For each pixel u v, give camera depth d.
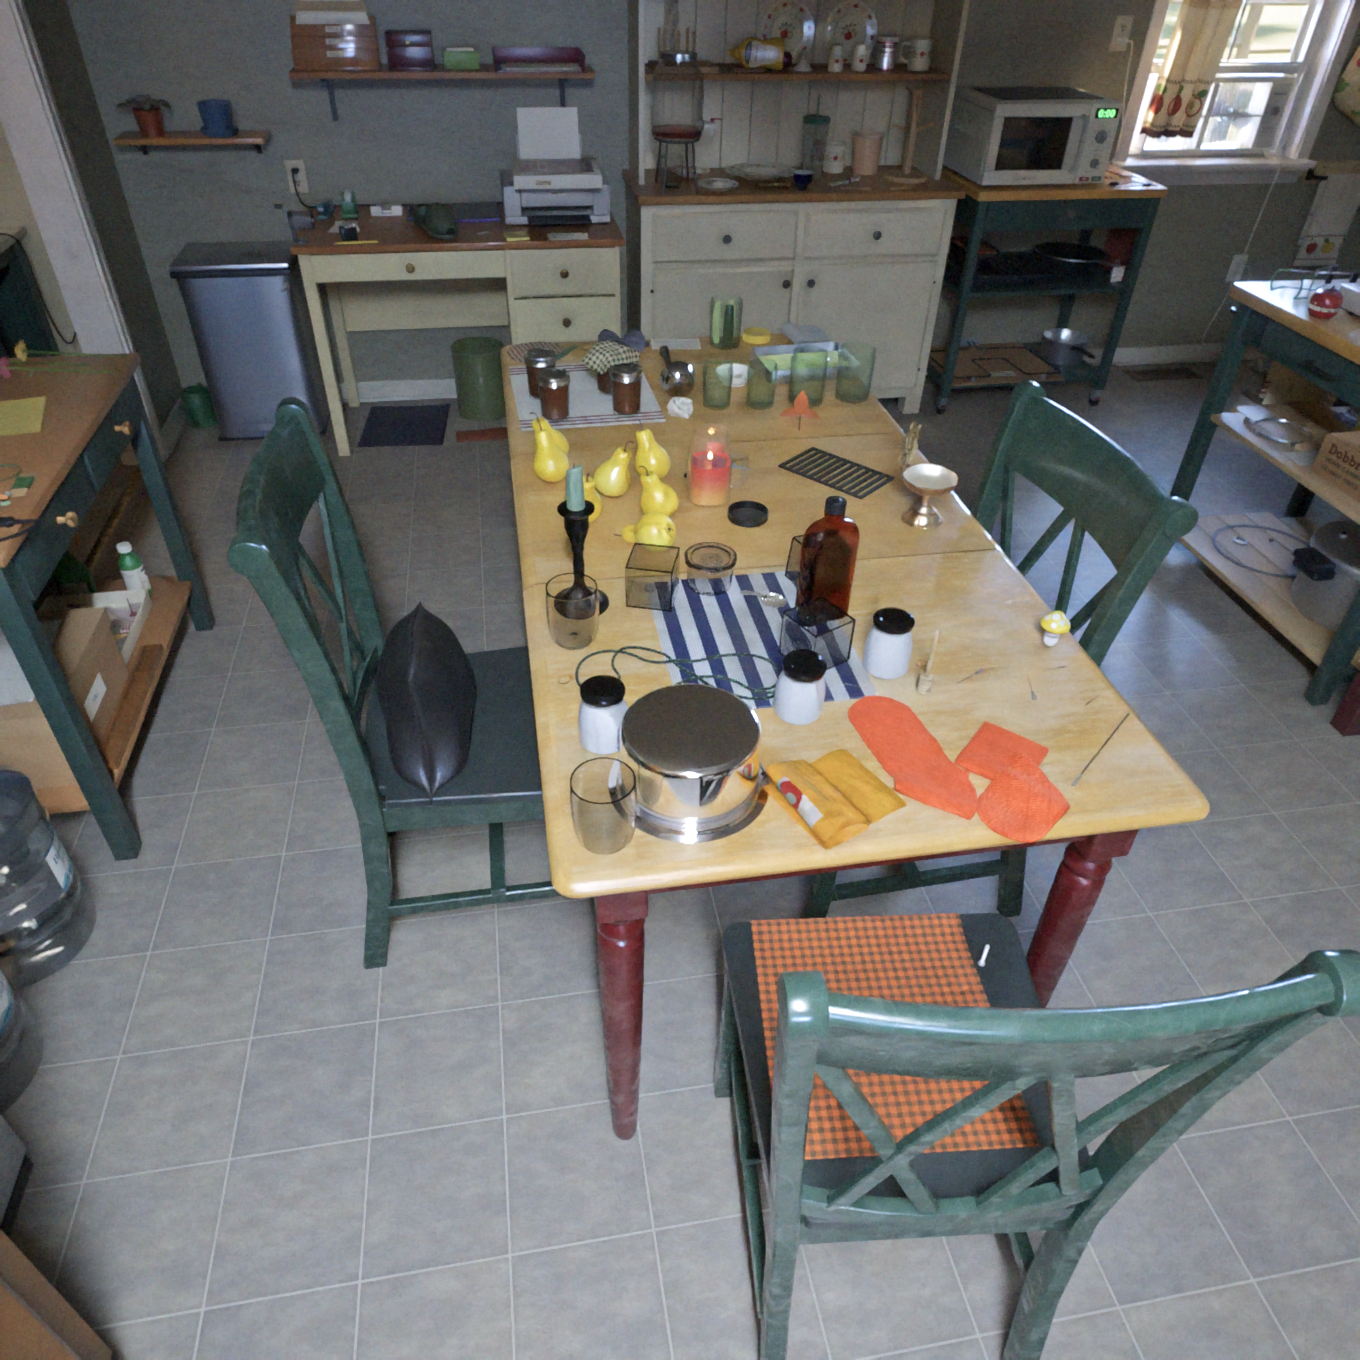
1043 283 3.916
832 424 2.210
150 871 2.143
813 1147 1.230
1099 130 3.550
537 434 1.921
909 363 3.978
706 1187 1.644
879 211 3.594
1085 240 4.177
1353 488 2.540
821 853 1.225
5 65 2.857
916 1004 0.794
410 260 3.326
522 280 3.428
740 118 3.711
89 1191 1.618
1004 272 3.888
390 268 3.330
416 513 3.393
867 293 3.771
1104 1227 1.608
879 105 3.766
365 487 3.532
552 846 1.227
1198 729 2.588
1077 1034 0.781
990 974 1.435
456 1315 1.489
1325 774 2.463
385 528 3.309
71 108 3.137
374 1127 1.712
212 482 3.537
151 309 3.699
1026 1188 1.141
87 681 2.171
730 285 3.663
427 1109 1.739
